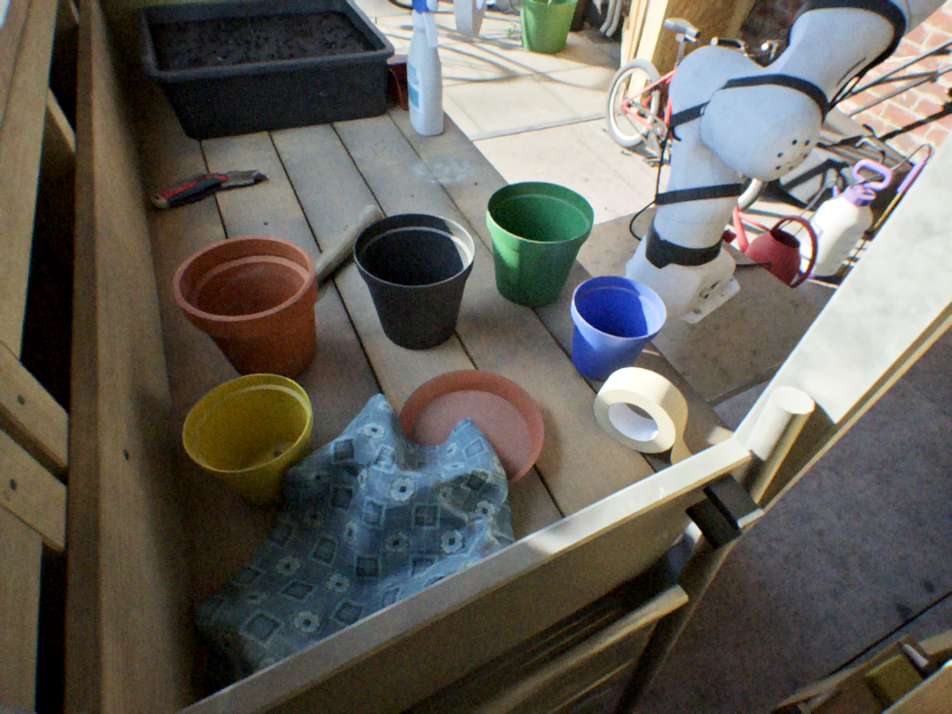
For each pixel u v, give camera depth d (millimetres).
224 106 883
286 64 861
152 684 317
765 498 363
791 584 1324
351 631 243
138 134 911
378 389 584
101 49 834
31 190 431
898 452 1604
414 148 943
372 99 977
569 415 575
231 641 375
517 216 692
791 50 663
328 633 398
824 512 1459
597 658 574
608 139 2831
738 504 311
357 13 1036
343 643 240
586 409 582
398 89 1024
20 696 234
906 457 1594
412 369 606
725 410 1670
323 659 236
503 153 2670
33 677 247
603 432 563
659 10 2664
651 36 2756
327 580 446
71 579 299
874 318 260
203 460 432
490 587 260
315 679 231
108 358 417
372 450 443
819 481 1522
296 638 384
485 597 263
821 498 1487
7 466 280
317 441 536
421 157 923
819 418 305
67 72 863
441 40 3626
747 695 1161
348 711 305
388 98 1064
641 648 580
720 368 875
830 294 2076
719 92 708
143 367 500
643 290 592
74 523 319
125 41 1032
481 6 594
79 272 461
